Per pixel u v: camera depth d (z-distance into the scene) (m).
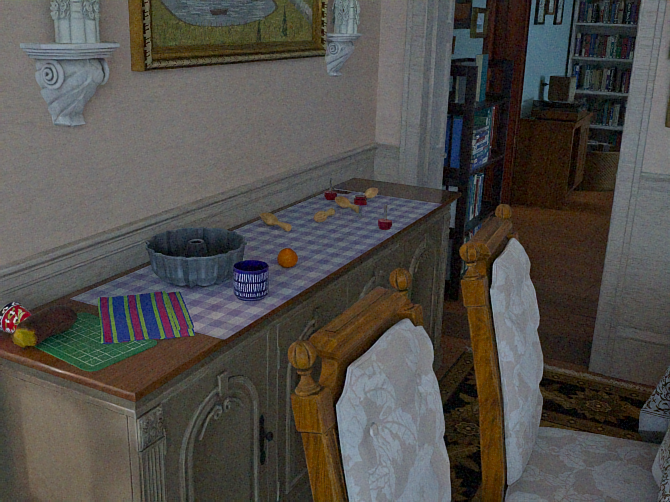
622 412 2.865
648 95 2.819
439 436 1.260
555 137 5.787
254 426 1.860
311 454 1.013
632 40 6.980
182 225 2.220
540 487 1.597
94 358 1.498
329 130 2.995
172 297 1.823
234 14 2.273
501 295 1.471
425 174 3.458
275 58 2.471
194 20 2.109
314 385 0.997
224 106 2.331
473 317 1.464
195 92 2.190
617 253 3.033
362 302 1.164
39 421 1.582
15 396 1.598
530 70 5.943
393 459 1.079
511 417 1.522
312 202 2.779
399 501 1.122
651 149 2.883
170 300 1.804
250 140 2.494
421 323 1.300
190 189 2.245
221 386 1.674
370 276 2.385
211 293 1.863
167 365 1.483
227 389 1.699
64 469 1.585
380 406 1.072
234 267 1.807
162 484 1.546
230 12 2.254
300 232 2.398
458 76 3.799
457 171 3.789
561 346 3.454
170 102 2.097
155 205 2.113
